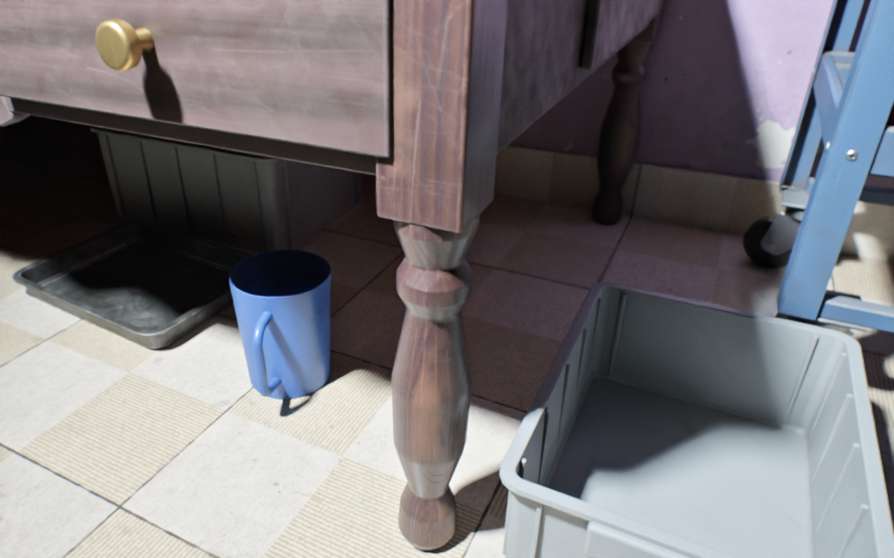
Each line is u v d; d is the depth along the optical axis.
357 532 0.583
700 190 1.105
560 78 0.565
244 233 1.068
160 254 1.067
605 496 0.611
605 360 0.760
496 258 1.046
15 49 0.519
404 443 0.504
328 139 0.411
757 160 1.051
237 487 0.631
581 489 0.619
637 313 0.719
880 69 0.550
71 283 0.986
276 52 0.402
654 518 0.588
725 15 0.989
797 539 0.566
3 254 1.085
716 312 0.677
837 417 0.573
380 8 0.357
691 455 0.655
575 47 0.589
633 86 1.033
